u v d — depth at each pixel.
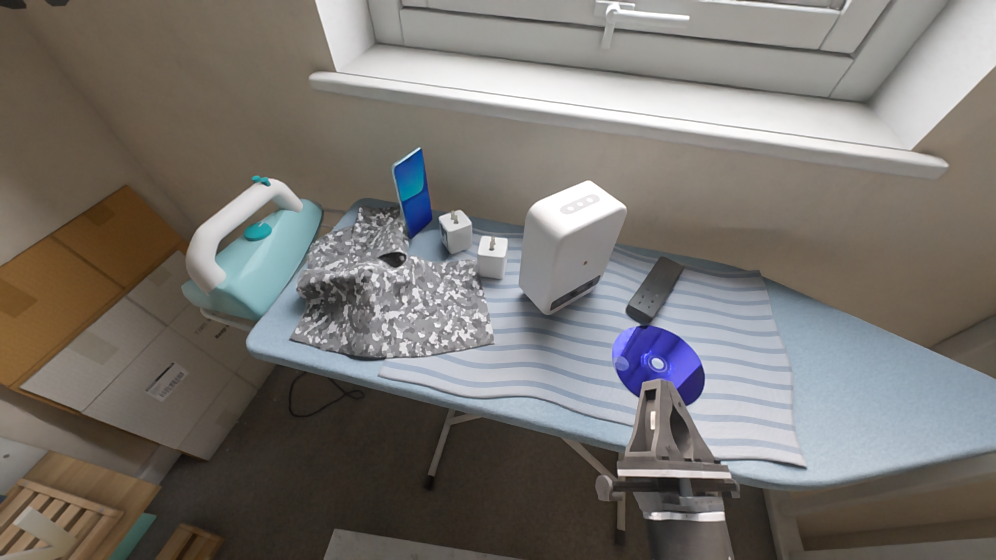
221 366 1.213
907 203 0.564
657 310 0.562
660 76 0.644
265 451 1.232
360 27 0.664
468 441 1.272
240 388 1.292
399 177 0.572
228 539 1.075
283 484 1.171
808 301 0.607
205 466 1.198
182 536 1.037
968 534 1.364
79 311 0.860
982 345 0.684
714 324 0.570
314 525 1.103
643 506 0.255
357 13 0.648
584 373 0.510
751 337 0.557
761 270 0.728
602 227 0.469
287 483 1.173
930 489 0.762
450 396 0.484
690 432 0.300
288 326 0.546
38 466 0.835
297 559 1.050
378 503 1.145
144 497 0.802
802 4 0.546
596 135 0.600
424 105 0.597
